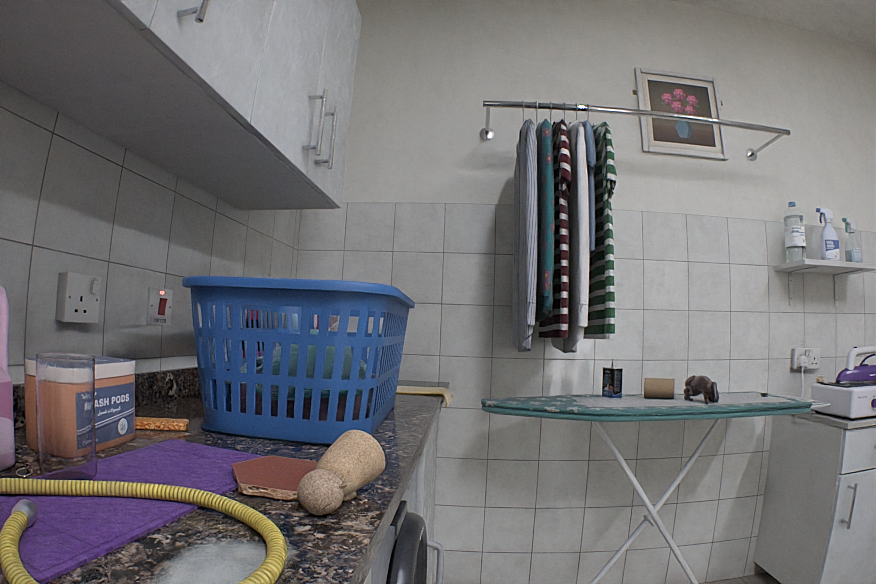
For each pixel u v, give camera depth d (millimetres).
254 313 1068
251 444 688
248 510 393
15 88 515
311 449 697
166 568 287
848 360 1322
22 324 579
